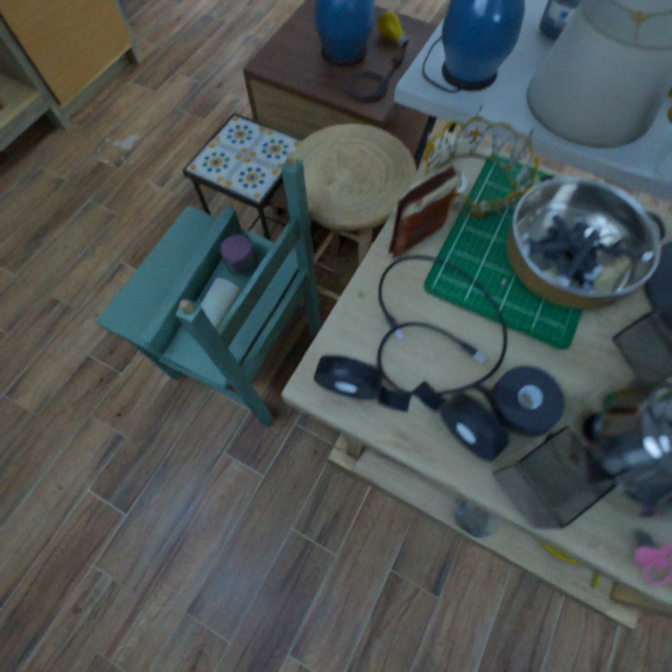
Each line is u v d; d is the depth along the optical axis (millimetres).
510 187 718
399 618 1217
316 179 1044
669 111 945
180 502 1342
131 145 1930
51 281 1658
